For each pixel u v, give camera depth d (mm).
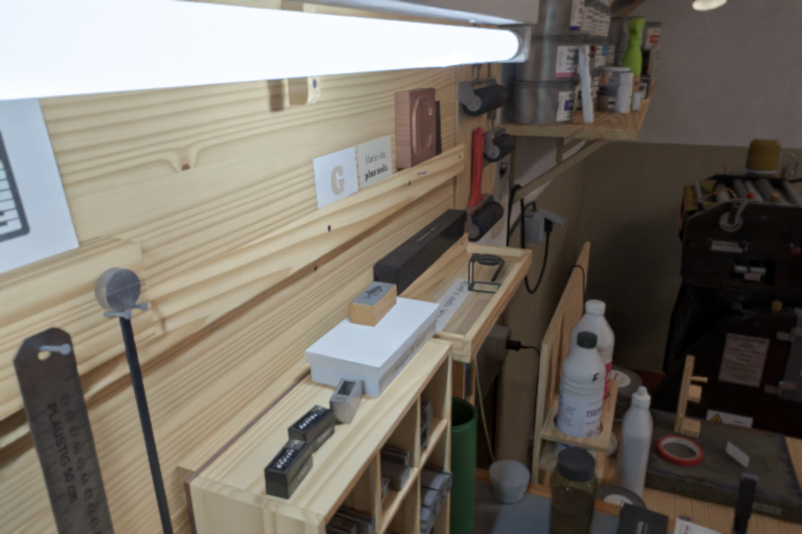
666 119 2954
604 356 1138
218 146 439
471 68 1016
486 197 1151
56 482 307
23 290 280
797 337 1834
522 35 609
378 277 718
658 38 2747
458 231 927
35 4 144
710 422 1501
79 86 160
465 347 656
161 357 413
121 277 317
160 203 394
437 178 841
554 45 1198
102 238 347
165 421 424
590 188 3203
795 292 1895
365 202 637
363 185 662
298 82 474
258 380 525
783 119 2768
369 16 594
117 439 386
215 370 468
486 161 1182
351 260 664
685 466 1345
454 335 662
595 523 1008
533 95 1240
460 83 961
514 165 1489
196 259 433
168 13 182
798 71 2688
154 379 409
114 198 360
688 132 2935
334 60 273
